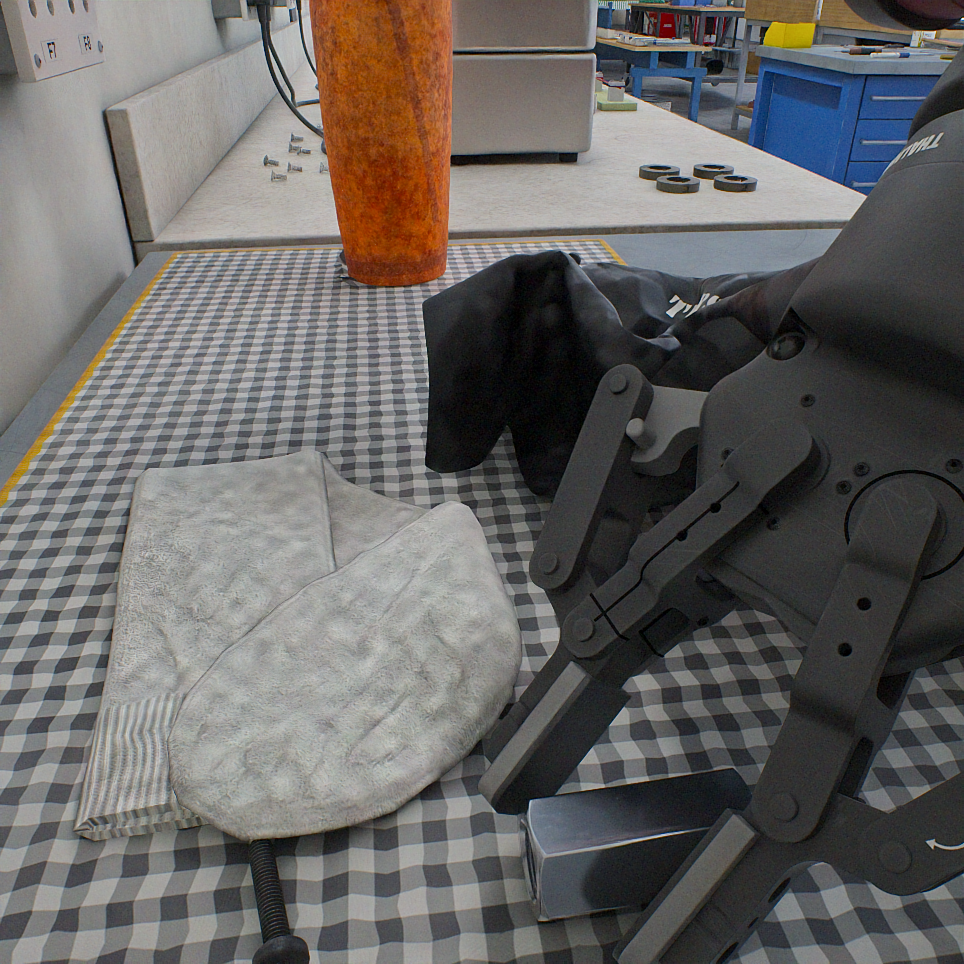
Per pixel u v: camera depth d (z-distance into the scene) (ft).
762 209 2.395
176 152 2.391
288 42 5.891
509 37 2.723
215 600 0.805
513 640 0.741
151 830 0.631
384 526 0.954
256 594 0.809
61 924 0.569
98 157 1.898
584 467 0.640
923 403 0.509
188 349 1.475
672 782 0.578
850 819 0.462
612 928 0.568
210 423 1.227
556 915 0.532
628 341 0.925
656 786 0.576
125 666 0.757
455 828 0.638
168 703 0.719
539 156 3.121
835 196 2.553
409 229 1.693
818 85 8.559
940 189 0.472
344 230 1.738
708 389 0.798
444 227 1.764
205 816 0.611
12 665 0.790
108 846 0.623
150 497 0.959
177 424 1.224
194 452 1.151
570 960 0.550
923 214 0.473
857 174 8.214
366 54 1.496
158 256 1.993
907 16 0.878
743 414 0.583
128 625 0.799
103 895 0.588
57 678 0.776
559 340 1.102
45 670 0.785
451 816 0.648
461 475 1.094
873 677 0.456
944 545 0.476
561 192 2.580
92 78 1.881
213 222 2.274
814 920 0.572
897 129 8.014
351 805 0.619
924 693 0.756
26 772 0.682
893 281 0.465
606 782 0.675
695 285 1.273
